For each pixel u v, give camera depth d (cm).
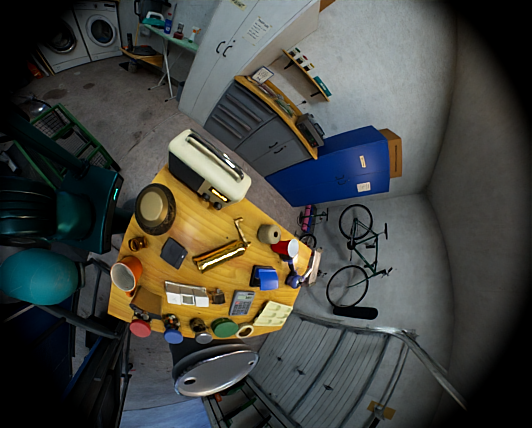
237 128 108.5
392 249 91.3
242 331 35.3
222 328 26.4
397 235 91.8
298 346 91.3
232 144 133.0
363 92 36.8
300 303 163.8
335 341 65.2
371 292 85.5
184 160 20.6
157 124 66.6
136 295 10.4
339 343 57.3
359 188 114.9
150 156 69.4
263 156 139.5
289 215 210.0
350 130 89.2
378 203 147.3
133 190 57.9
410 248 61.6
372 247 126.0
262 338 130.0
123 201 48.8
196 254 32.7
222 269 37.9
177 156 19.5
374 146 60.4
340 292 127.6
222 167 26.2
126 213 34.3
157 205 16.6
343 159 96.3
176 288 22.1
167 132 79.6
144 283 16.5
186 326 20.5
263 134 109.8
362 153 76.1
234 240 43.1
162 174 26.3
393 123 39.6
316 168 125.3
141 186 65.0
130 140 44.9
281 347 103.8
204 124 108.6
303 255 73.9
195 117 97.1
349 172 105.5
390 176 71.2
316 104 81.8
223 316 32.5
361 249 142.6
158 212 16.7
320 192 157.3
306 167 130.6
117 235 40.6
